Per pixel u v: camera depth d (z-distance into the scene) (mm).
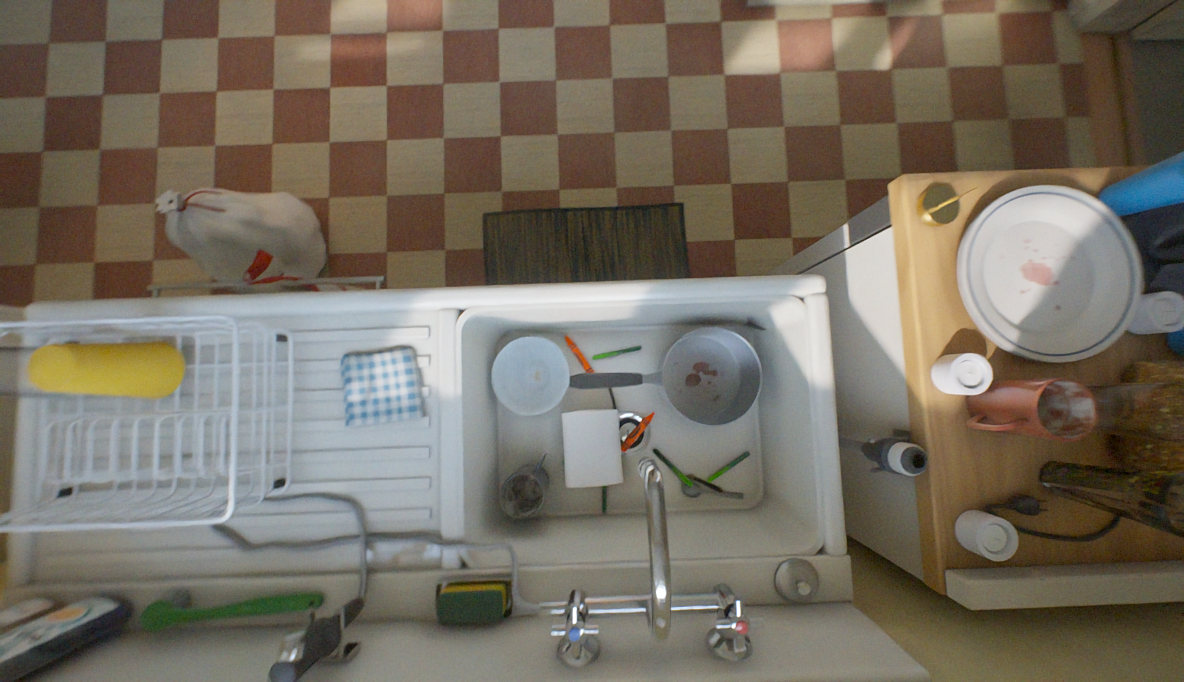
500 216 1568
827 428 629
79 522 518
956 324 610
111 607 583
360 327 651
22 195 1573
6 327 541
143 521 506
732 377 820
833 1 1628
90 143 1589
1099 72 1617
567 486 739
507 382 793
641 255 1559
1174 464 542
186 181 1579
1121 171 628
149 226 1566
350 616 551
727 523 737
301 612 607
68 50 1615
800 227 1575
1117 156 1593
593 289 643
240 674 503
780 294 649
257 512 630
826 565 614
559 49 1622
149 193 1575
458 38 1624
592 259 1557
